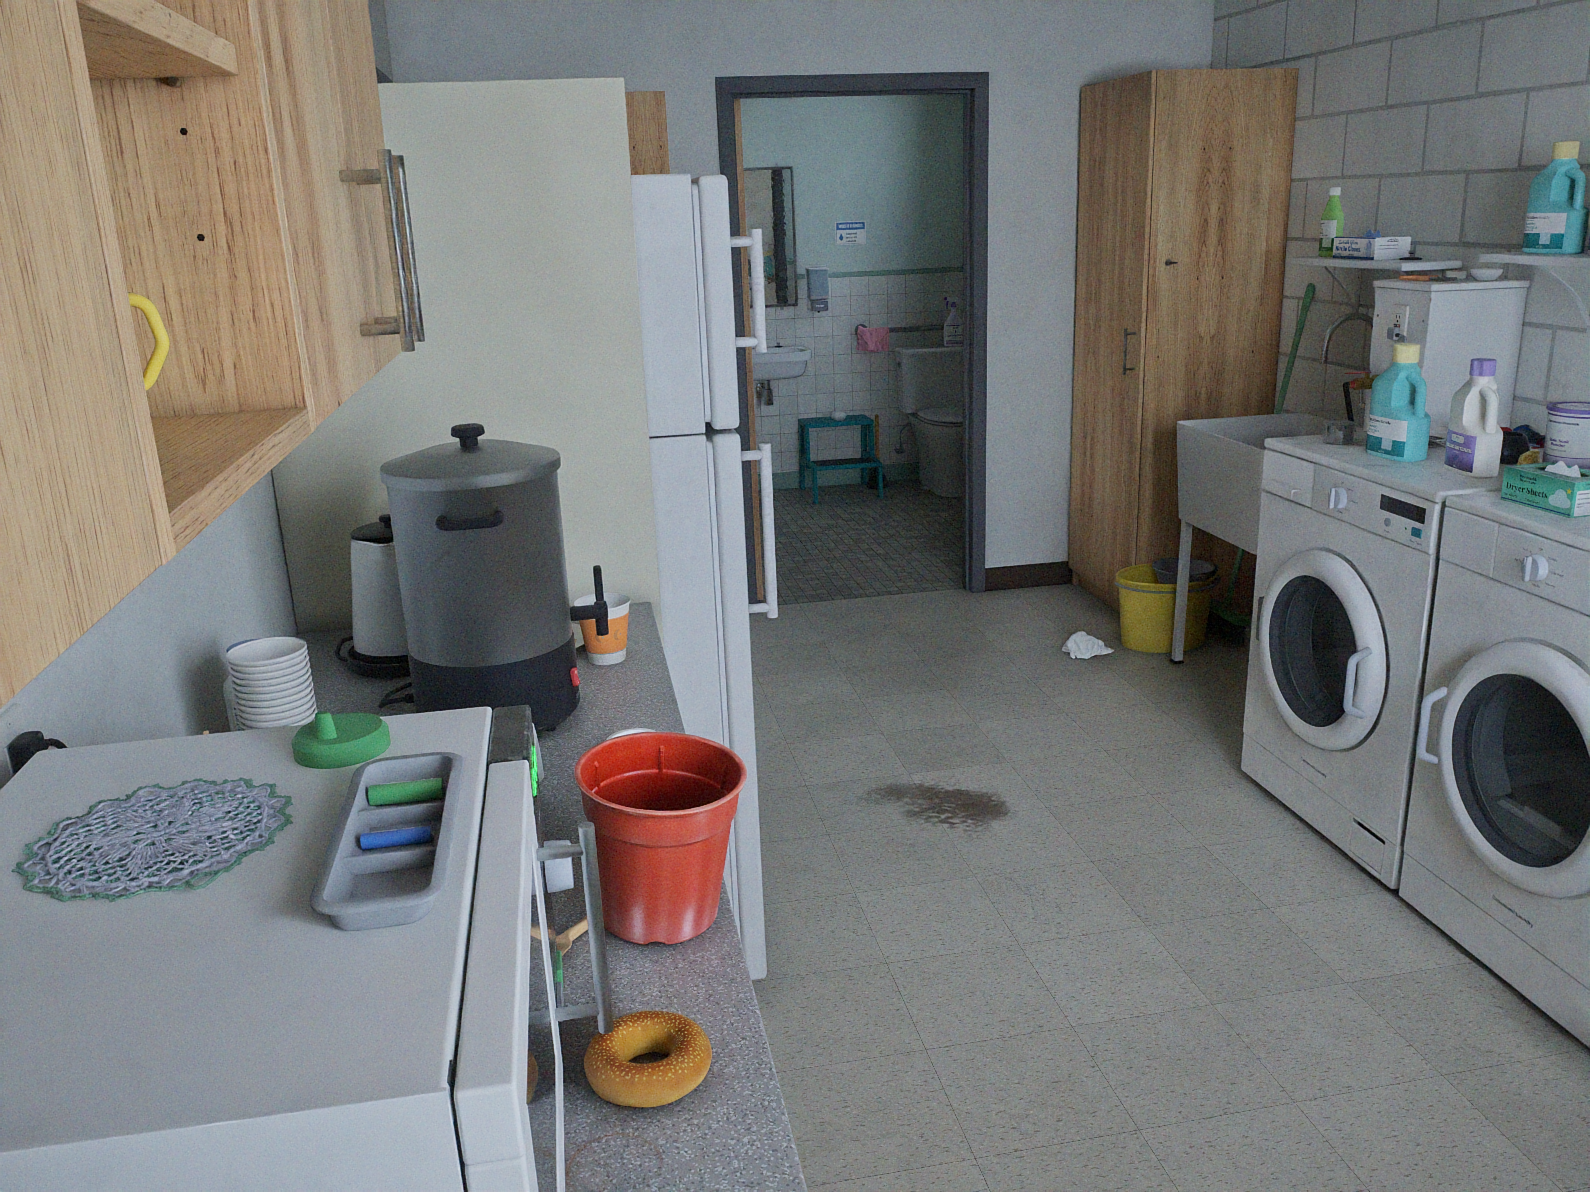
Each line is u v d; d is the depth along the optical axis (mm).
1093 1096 2295
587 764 1211
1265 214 4418
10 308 390
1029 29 4689
